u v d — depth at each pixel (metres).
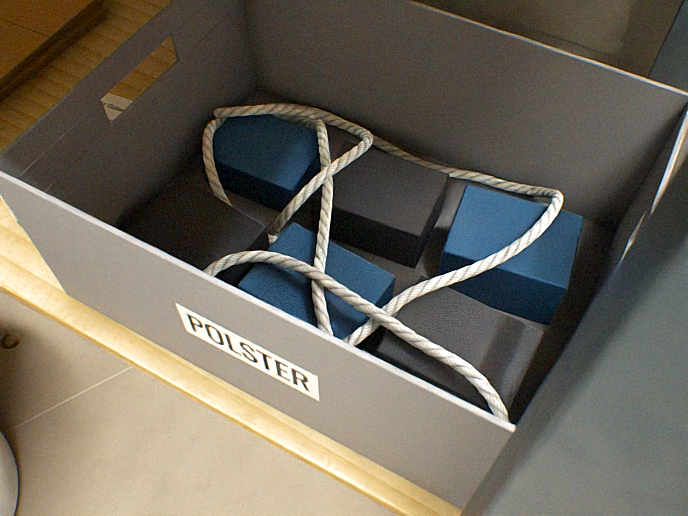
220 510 0.687
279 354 0.418
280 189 0.586
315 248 0.534
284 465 0.713
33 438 0.729
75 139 0.497
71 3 0.766
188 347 0.506
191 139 0.639
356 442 0.475
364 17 0.567
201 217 0.564
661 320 0.095
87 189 0.533
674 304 0.091
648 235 0.117
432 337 0.478
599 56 0.713
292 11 0.603
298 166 0.596
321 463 0.496
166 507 0.688
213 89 0.637
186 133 0.627
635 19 0.661
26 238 0.612
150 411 0.747
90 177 0.530
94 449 0.722
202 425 0.738
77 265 0.491
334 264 0.525
